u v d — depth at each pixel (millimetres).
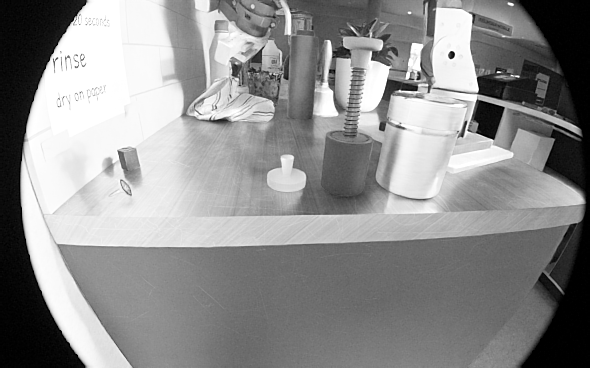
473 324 333
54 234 178
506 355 896
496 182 288
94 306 221
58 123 174
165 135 364
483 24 6423
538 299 1162
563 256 1080
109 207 188
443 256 246
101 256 193
